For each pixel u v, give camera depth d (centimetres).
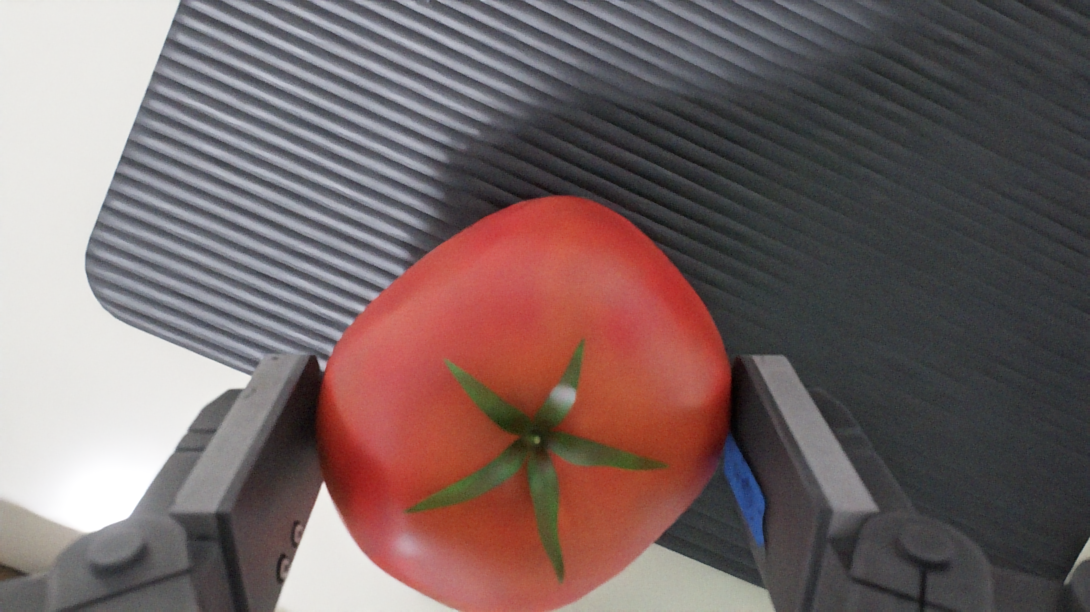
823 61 14.4
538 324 9.6
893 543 7.7
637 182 14.6
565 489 9.9
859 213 14.9
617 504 9.9
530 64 14.2
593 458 9.6
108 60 14.2
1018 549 16.1
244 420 9.7
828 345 15.2
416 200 14.4
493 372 9.6
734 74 14.4
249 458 9.0
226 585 8.5
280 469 9.9
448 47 14.0
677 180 14.6
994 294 15.3
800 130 14.6
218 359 14.7
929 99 14.6
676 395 9.9
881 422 15.5
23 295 14.7
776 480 9.8
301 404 10.8
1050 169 14.9
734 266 14.9
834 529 8.4
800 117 14.5
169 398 15.2
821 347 15.2
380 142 14.2
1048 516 16.0
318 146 14.2
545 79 14.2
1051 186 15.0
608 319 9.8
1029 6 14.4
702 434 10.2
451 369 9.4
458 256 10.6
